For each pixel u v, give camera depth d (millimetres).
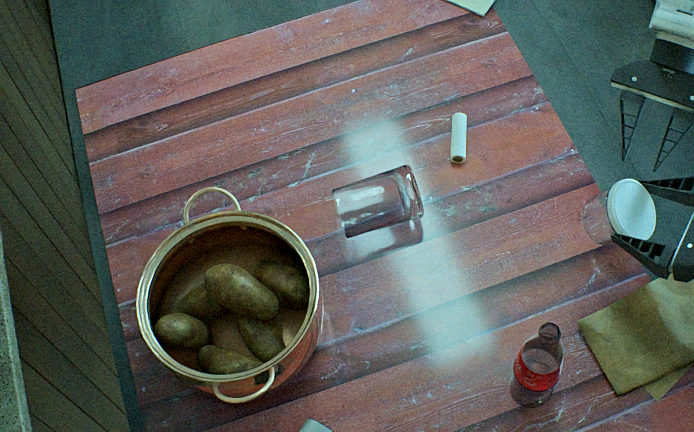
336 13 1448
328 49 1408
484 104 1330
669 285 1134
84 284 1787
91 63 1433
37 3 2274
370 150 1300
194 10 1479
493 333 1137
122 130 1351
